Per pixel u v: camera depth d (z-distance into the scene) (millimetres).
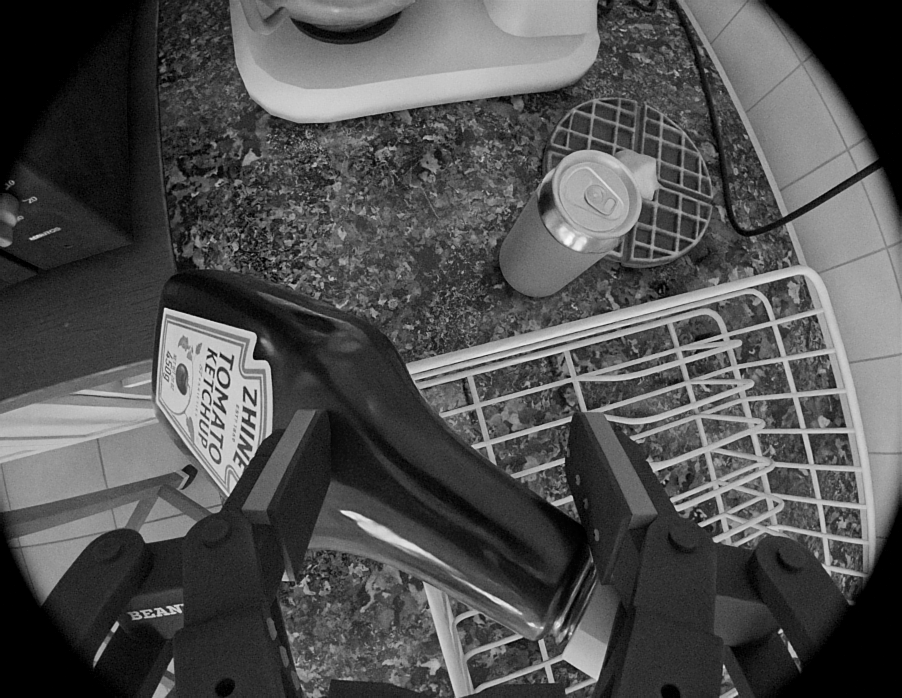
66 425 734
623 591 77
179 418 158
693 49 429
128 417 850
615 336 343
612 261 373
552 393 354
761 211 411
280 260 342
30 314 309
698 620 55
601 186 252
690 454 258
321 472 105
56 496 1073
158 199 336
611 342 367
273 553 78
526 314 361
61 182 220
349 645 307
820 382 392
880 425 351
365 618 312
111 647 65
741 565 68
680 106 416
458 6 357
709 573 62
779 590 57
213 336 139
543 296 356
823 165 352
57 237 262
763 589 61
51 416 617
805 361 393
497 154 379
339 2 261
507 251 331
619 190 253
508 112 387
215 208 341
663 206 374
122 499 786
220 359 137
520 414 349
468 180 372
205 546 67
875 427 357
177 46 357
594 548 90
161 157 342
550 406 353
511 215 372
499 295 361
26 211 221
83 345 312
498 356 275
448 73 345
